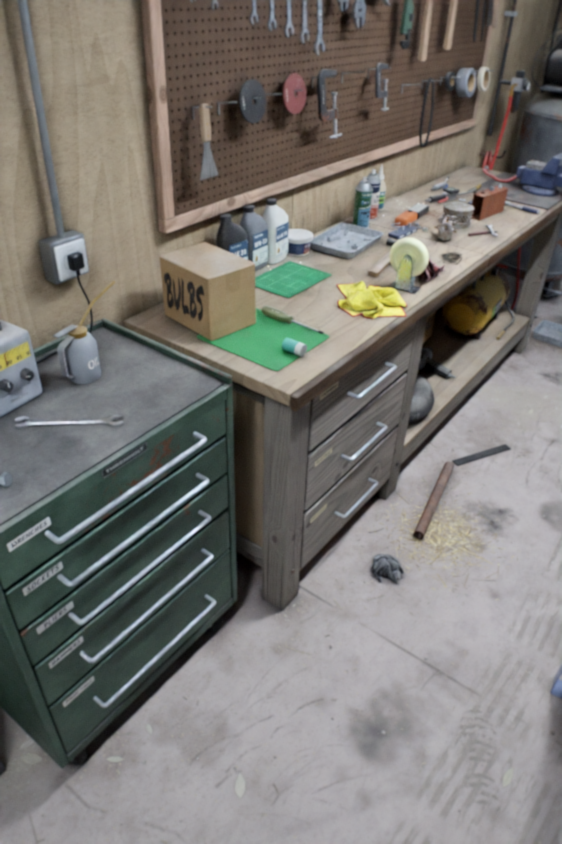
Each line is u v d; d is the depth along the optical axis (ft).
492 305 10.128
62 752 4.891
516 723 5.849
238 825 5.080
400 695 6.062
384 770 5.475
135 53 4.888
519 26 10.605
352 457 6.385
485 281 10.332
